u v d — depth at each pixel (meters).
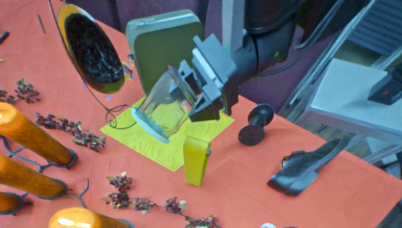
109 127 0.477
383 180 0.456
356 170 0.463
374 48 0.954
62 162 0.409
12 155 0.433
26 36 0.546
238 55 0.191
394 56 0.945
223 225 0.423
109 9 0.587
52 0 0.583
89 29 0.305
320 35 0.177
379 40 0.924
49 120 0.434
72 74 0.516
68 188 0.436
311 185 0.451
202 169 0.337
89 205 0.427
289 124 0.490
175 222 0.422
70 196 0.432
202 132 0.479
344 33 0.966
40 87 0.503
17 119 0.287
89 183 0.440
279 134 0.483
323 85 0.551
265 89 0.501
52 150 0.367
